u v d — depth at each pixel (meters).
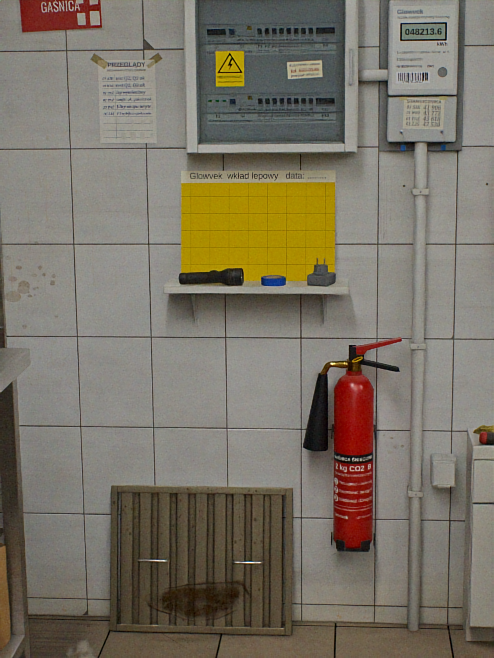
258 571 3.511
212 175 3.369
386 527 3.526
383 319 3.413
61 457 3.564
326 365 3.373
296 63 3.202
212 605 3.539
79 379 3.516
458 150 3.297
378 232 3.369
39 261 3.459
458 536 3.515
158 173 3.385
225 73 3.221
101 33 3.326
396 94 3.230
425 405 3.449
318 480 3.516
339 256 3.389
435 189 3.334
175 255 3.425
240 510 3.516
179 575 3.529
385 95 3.284
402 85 3.223
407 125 3.249
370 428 3.375
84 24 3.319
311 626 3.567
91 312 3.475
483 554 3.339
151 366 3.492
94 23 3.315
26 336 3.505
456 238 3.355
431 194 3.337
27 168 3.412
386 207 3.353
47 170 3.408
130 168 3.388
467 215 3.340
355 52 3.182
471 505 3.336
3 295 3.455
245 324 3.446
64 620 3.624
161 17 3.306
